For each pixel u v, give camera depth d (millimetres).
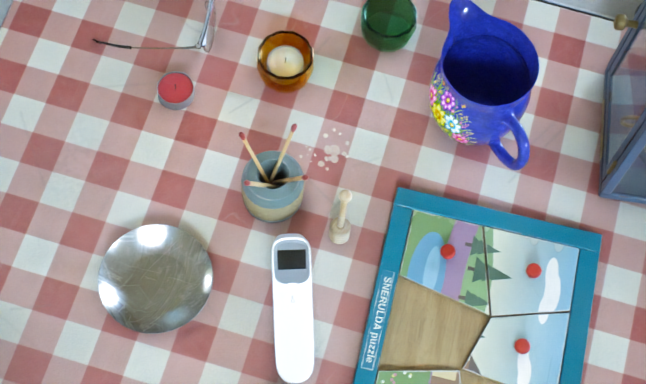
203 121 1166
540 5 1240
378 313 1083
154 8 1216
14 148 1144
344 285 1103
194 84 1182
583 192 1154
